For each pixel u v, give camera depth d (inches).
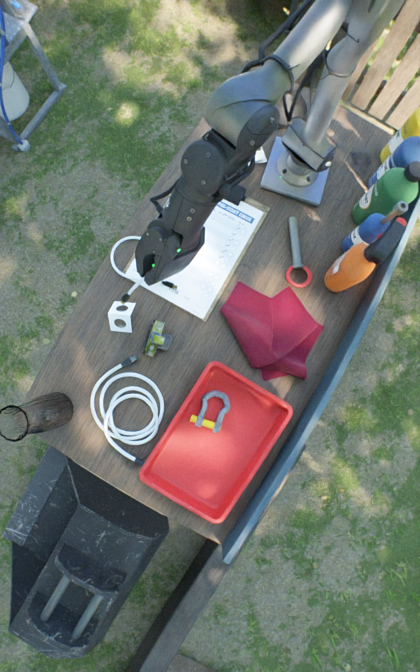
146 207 31.78
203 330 30.71
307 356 30.56
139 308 30.85
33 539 57.94
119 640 58.44
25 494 58.23
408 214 29.95
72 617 42.33
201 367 30.40
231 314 29.92
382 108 64.73
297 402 30.17
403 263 65.53
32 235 65.97
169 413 29.99
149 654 50.95
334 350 30.63
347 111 33.08
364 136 32.80
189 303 30.70
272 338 30.26
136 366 30.36
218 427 28.70
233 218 31.49
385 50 53.60
